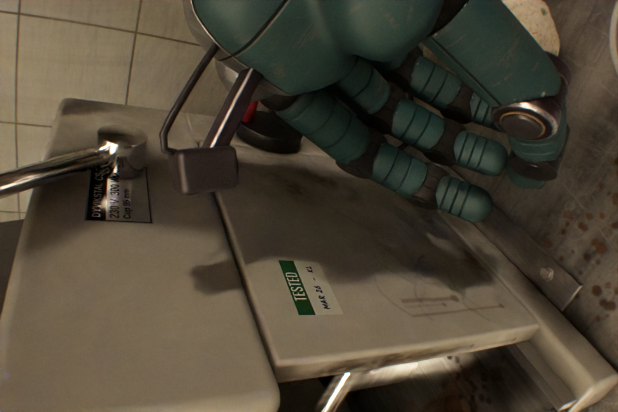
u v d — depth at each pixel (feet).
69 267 0.649
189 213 0.885
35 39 1.584
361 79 0.861
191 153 0.530
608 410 0.925
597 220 0.999
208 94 2.031
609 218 0.970
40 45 1.606
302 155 1.344
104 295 0.629
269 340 0.673
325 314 0.758
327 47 0.553
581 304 1.023
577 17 1.048
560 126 0.687
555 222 1.107
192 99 2.015
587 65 1.027
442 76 0.960
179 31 1.804
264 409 0.581
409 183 0.933
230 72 0.703
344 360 0.703
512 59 0.572
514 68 0.580
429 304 0.896
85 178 0.861
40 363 0.497
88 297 0.615
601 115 0.994
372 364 0.749
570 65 1.072
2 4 1.451
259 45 0.526
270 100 0.769
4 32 1.514
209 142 0.561
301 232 0.967
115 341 0.569
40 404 0.454
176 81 1.933
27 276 0.601
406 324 0.815
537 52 0.588
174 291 0.689
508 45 0.561
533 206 1.172
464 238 1.235
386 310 0.832
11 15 1.490
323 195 1.159
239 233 0.885
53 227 0.709
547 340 0.958
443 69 0.972
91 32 1.662
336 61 0.581
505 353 1.026
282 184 1.133
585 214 1.029
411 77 0.962
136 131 0.921
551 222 1.118
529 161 0.783
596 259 0.995
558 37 1.104
